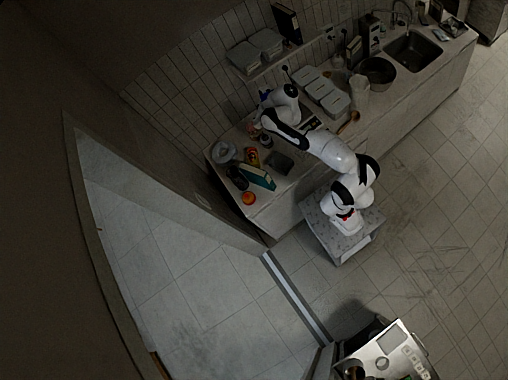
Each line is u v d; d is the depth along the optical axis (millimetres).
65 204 426
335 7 1522
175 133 1691
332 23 1635
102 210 3251
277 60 1424
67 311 287
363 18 1561
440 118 2402
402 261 2152
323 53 1844
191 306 2551
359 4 1586
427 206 2218
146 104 1393
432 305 1949
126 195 949
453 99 2410
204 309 2508
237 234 1824
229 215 1899
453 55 1644
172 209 1190
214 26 1246
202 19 1175
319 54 1832
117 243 3025
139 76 1233
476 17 2282
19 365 162
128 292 2790
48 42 698
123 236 3027
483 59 2408
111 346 318
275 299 2366
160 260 2794
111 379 271
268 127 1131
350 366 1168
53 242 342
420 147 2388
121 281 2858
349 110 1744
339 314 2174
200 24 1193
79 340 272
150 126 1484
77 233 415
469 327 1756
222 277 2559
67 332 263
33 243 298
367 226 1605
